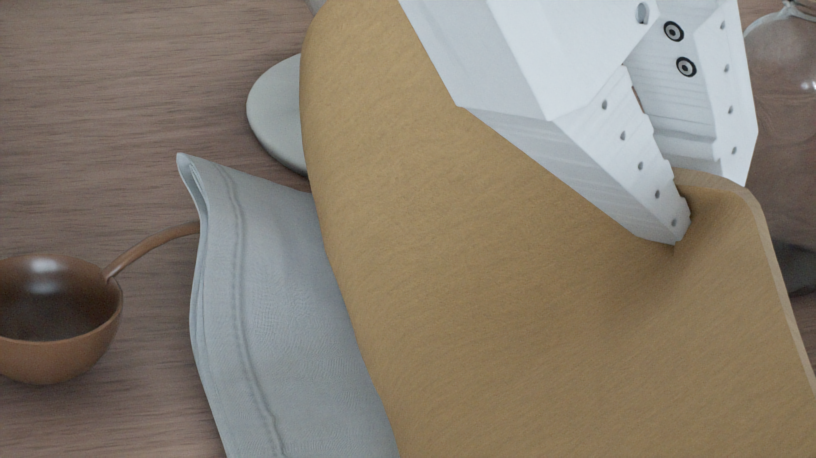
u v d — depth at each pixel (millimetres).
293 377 487
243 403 476
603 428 368
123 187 569
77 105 609
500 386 424
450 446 414
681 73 422
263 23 671
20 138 588
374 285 482
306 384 485
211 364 483
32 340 495
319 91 518
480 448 402
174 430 472
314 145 518
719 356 355
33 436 465
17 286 496
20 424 468
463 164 489
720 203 417
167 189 570
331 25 518
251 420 471
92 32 654
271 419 472
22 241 539
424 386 442
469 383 431
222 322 493
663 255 438
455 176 488
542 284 455
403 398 448
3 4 668
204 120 608
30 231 544
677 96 429
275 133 594
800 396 322
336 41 516
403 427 442
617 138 402
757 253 378
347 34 514
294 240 522
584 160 401
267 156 592
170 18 668
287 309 506
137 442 467
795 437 315
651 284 427
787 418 320
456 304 462
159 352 499
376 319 475
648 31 421
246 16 675
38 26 655
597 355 405
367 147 503
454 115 494
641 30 390
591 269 451
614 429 364
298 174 584
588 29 379
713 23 417
